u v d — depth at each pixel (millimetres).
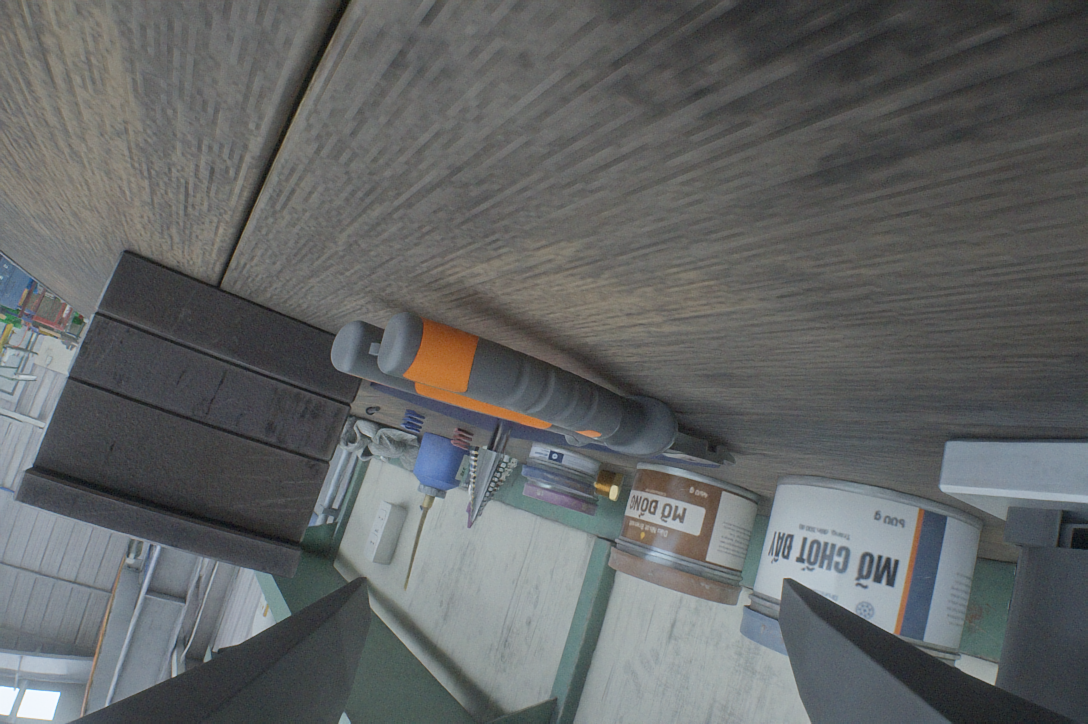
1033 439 148
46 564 10089
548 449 544
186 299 285
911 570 260
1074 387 113
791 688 501
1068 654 128
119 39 96
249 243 198
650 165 90
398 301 213
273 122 112
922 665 81
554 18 67
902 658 83
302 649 92
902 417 167
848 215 86
